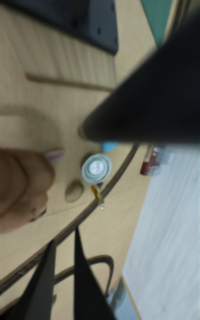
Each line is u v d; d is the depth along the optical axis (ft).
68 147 0.536
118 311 2.366
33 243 0.565
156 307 1.462
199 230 1.063
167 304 1.322
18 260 0.535
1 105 0.334
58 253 0.724
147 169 1.207
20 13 0.282
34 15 0.292
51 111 0.435
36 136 0.425
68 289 0.961
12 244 0.490
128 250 2.110
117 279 2.219
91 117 0.259
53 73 0.372
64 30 0.348
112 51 0.484
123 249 1.832
